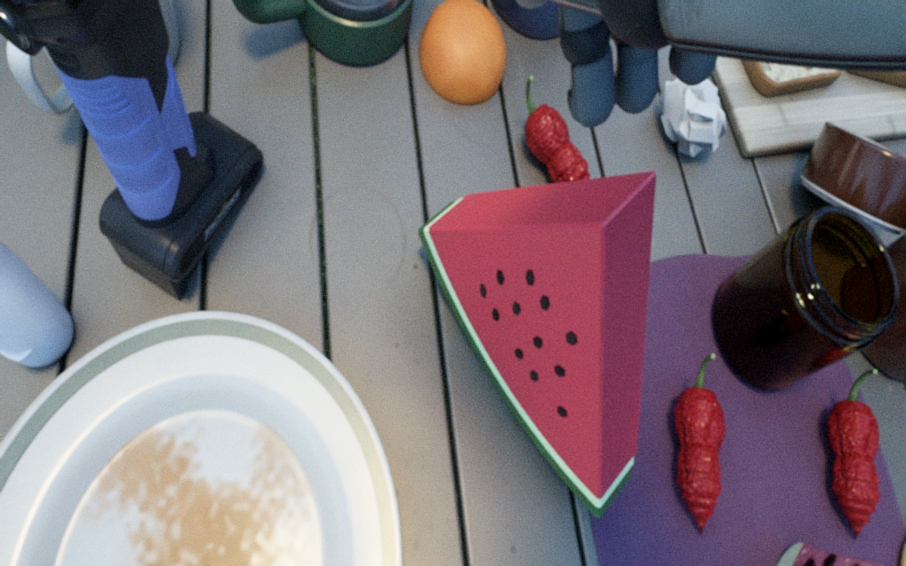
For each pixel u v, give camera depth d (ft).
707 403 1.161
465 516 1.090
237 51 1.325
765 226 1.494
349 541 0.984
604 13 0.323
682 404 1.187
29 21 0.590
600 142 1.469
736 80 1.603
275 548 0.989
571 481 1.077
